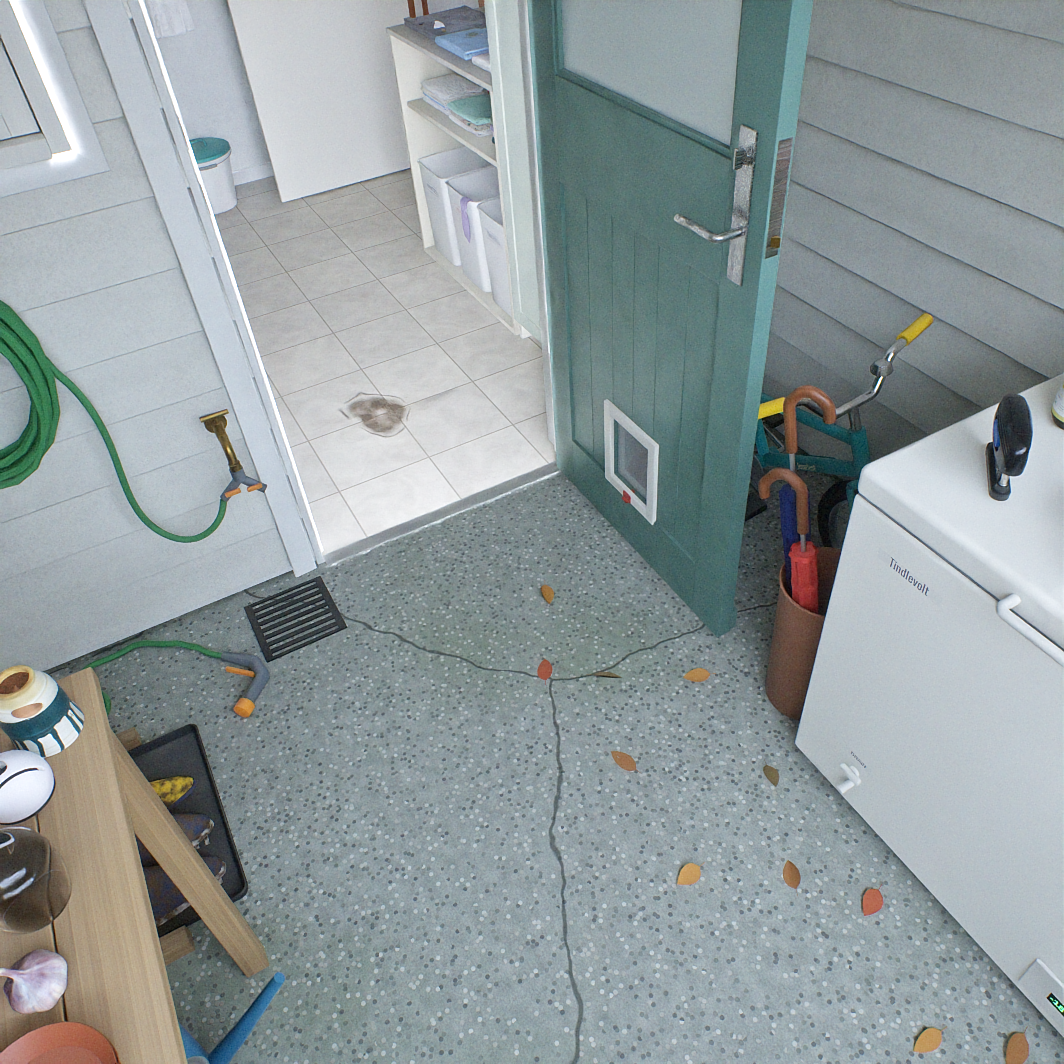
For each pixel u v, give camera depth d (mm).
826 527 2235
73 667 2293
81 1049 807
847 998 1605
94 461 2012
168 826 1332
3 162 1561
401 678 2197
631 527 2416
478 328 3382
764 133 1391
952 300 2013
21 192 1618
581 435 2500
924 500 1321
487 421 2947
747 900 1744
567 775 1971
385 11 4066
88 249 1748
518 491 2679
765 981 1635
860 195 2130
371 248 3938
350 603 2391
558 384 2484
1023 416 1266
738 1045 1562
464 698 2140
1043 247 1775
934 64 1828
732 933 1701
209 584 2370
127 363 1924
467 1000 1645
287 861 1868
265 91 4018
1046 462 1364
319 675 2221
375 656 2253
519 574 2428
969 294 1971
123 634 2346
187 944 1719
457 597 2381
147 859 1827
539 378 3110
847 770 1752
